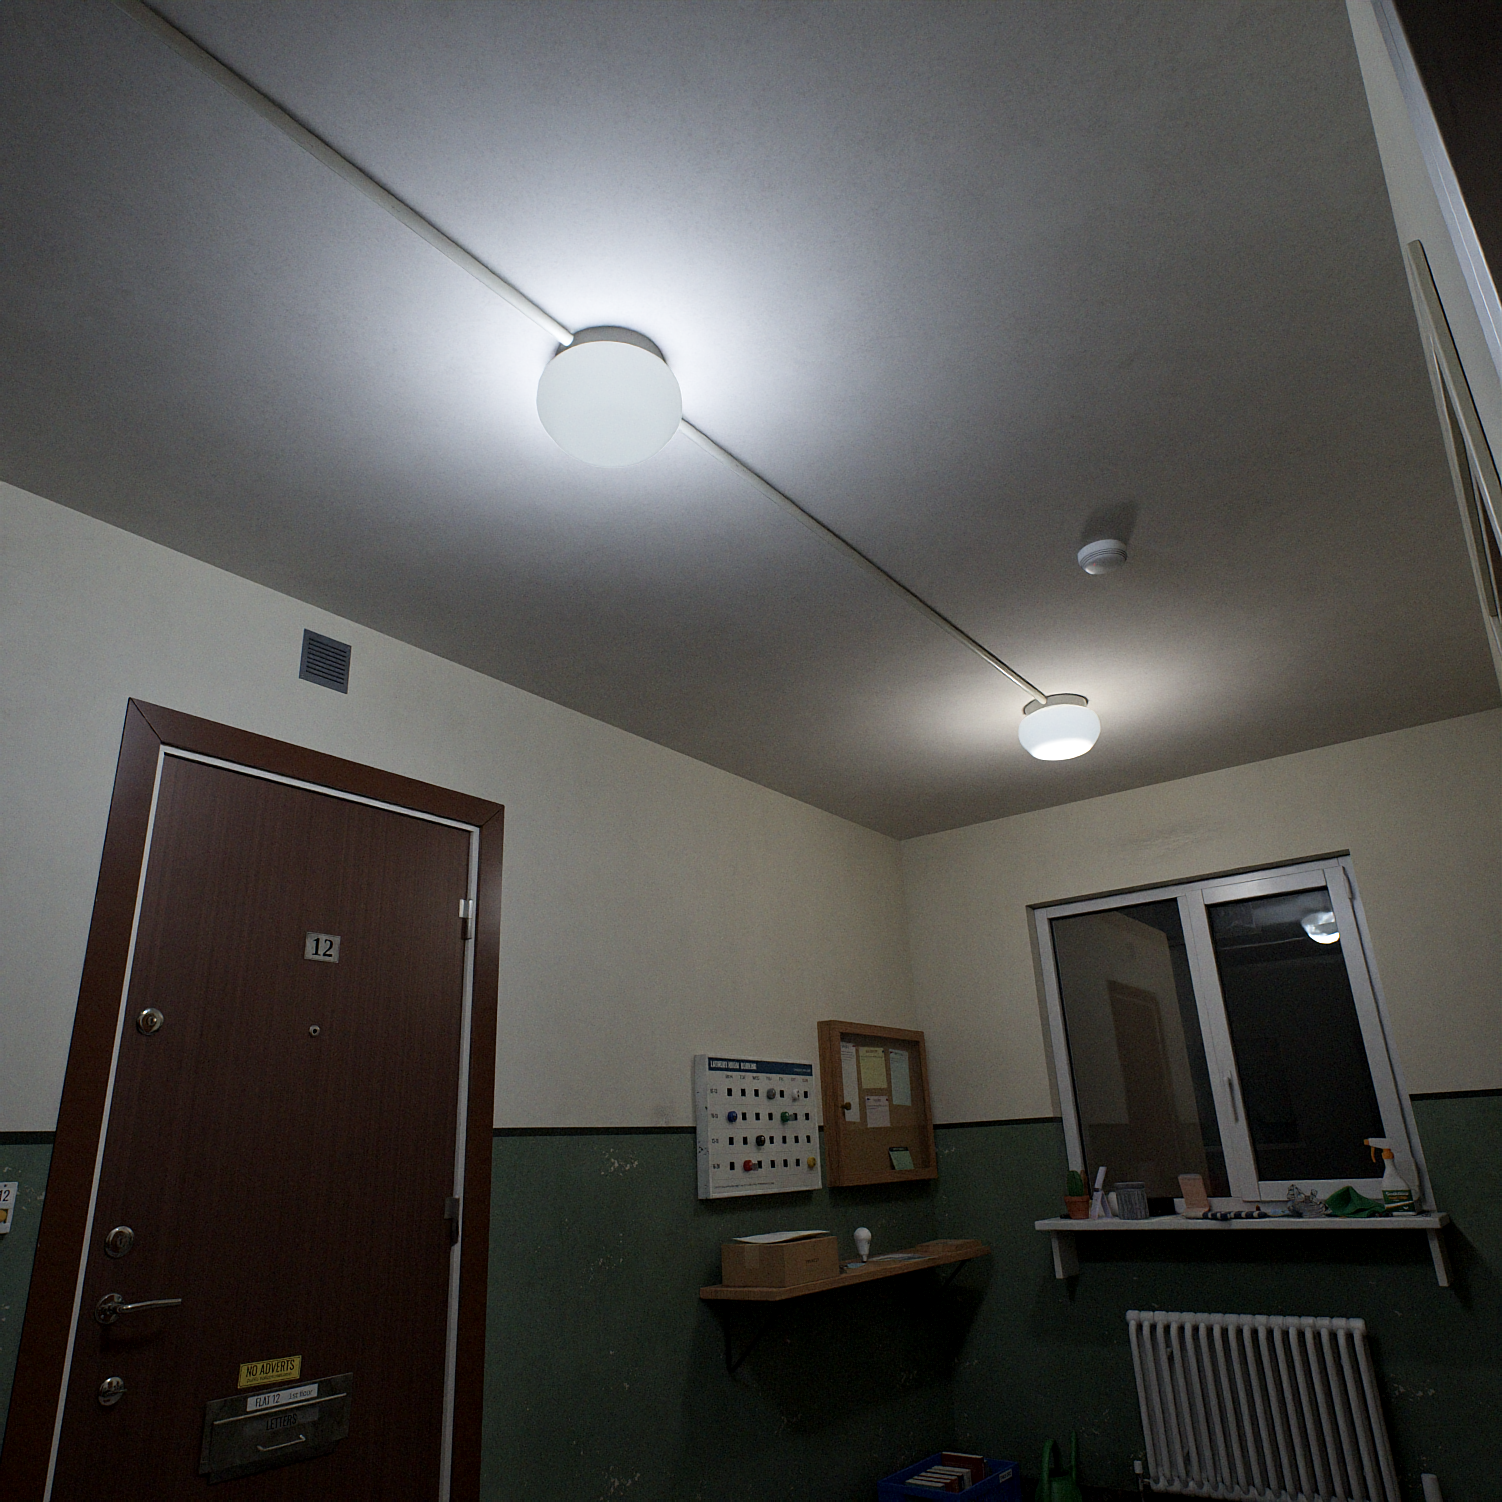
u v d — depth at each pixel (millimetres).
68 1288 1903
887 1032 4267
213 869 2318
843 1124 3863
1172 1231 3849
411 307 1763
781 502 2294
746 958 3751
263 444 2072
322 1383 2239
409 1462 2355
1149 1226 3674
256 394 1940
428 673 2905
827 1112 3888
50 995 1994
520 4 1314
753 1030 3685
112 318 1756
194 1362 2059
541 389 1815
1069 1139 4216
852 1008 4233
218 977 2272
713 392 1990
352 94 1413
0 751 2024
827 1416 3511
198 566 2438
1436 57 667
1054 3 1342
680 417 1887
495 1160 2703
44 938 2008
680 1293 3110
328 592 2603
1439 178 719
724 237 1658
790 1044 3840
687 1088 3344
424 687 2882
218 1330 2107
